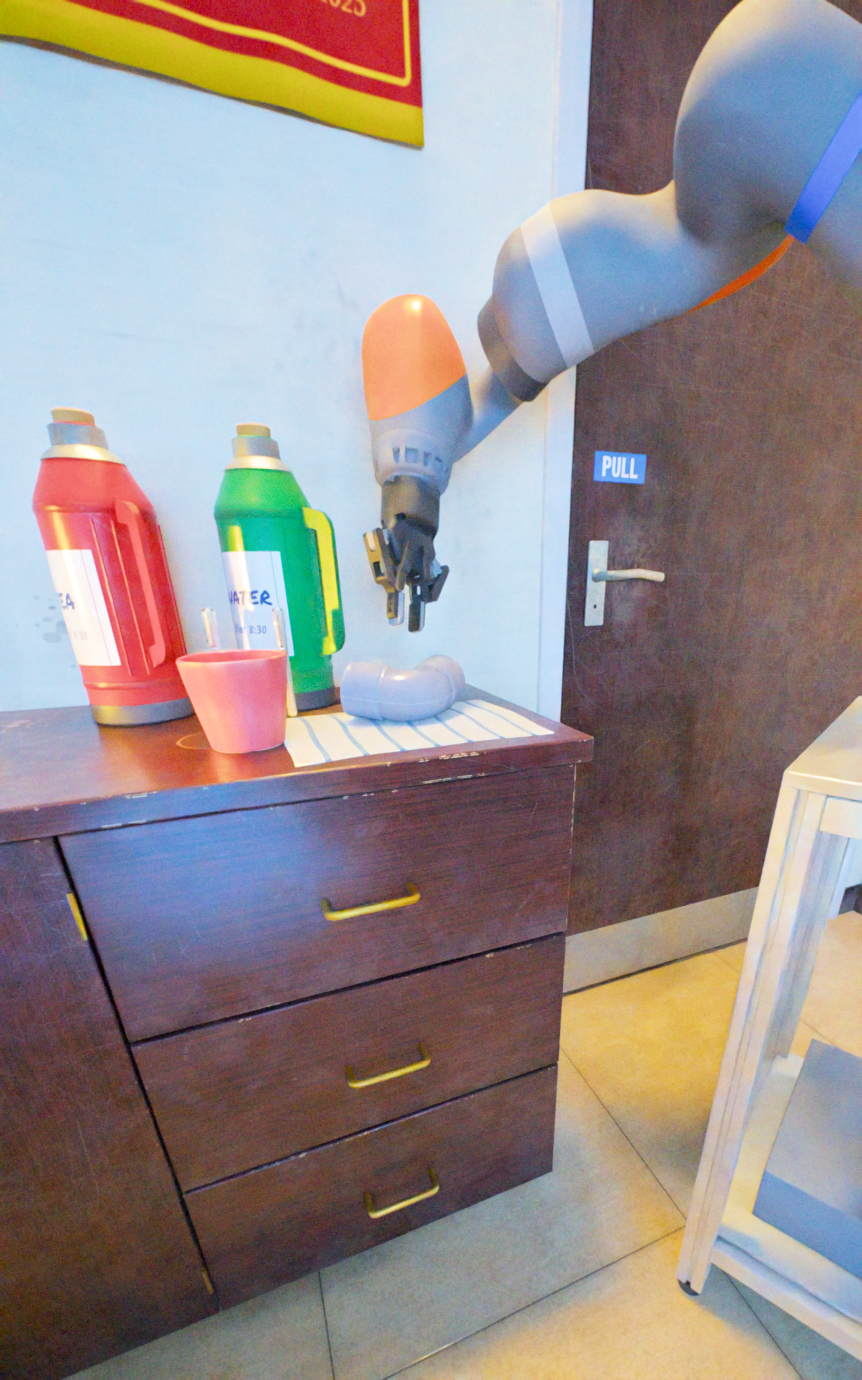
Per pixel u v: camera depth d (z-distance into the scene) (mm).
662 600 1193
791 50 462
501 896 720
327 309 804
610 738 1274
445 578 780
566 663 1161
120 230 700
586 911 1446
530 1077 874
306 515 719
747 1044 690
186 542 842
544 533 1031
